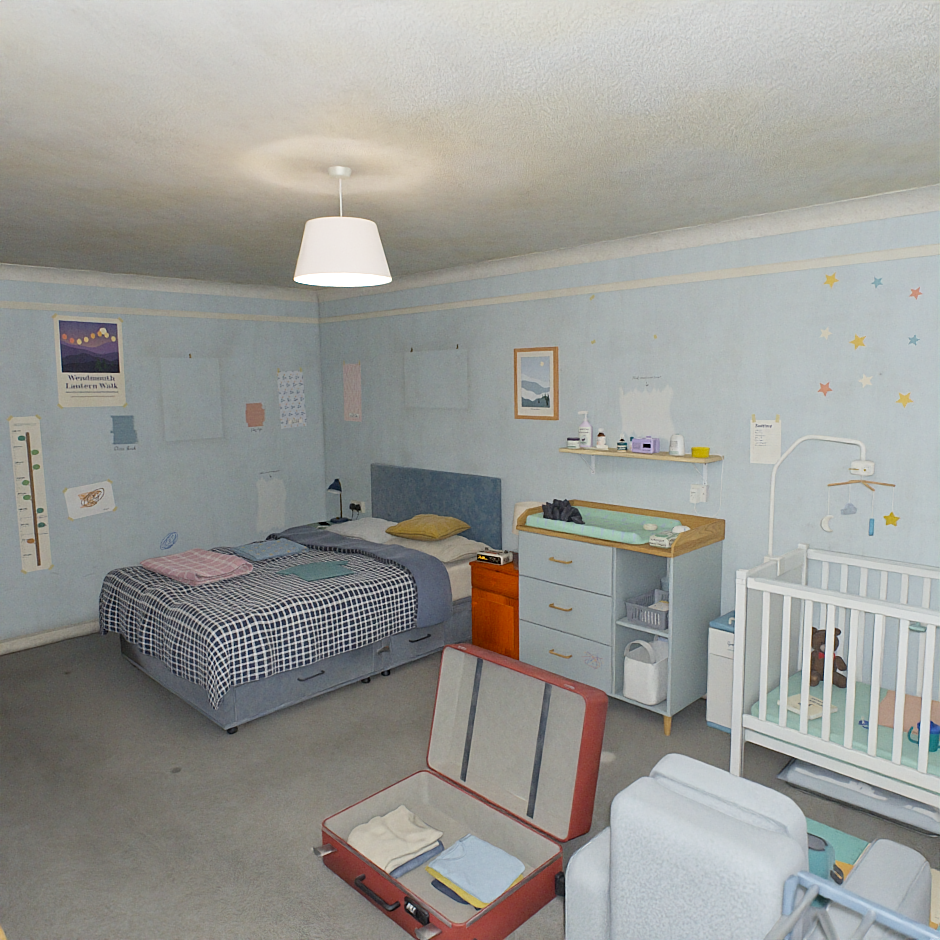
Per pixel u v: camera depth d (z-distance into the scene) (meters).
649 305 3.871
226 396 5.550
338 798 2.980
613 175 2.648
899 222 3.013
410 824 2.664
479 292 4.741
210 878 2.512
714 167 2.564
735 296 3.535
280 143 2.238
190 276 5.049
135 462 5.112
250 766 3.237
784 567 3.166
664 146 2.320
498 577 4.305
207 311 5.395
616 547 3.520
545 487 4.502
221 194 2.840
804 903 1.094
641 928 1.546
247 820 2.840
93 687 4.099
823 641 3.180
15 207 3.004
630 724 3.577
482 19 1.480
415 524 4.668
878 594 3.207
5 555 4.592
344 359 5.871
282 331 5.843
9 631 4.640
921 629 2.477
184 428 5.340
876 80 1.818
